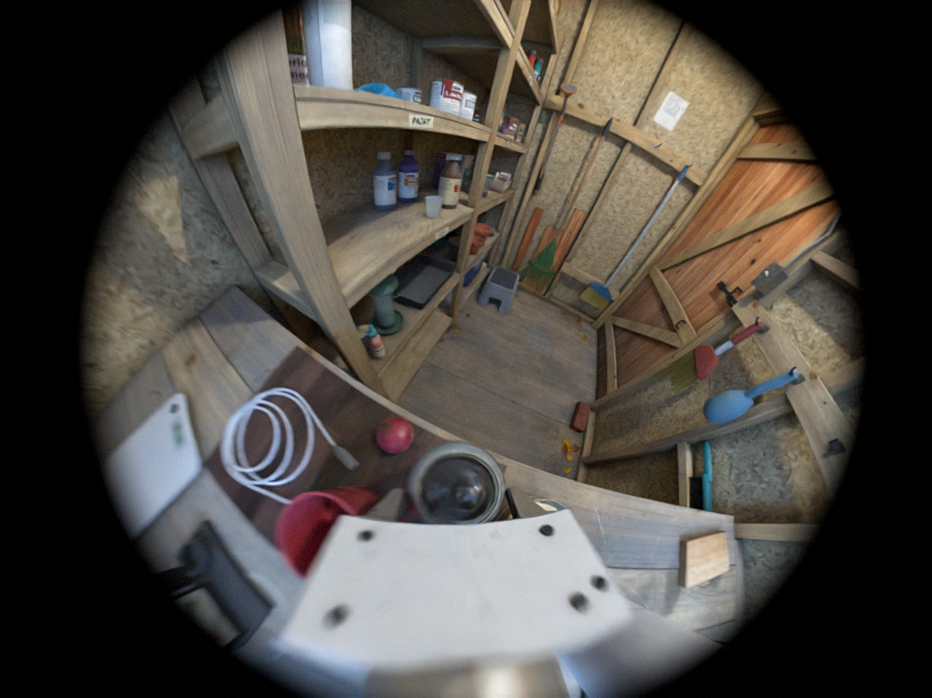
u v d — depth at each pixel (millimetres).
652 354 913
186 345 200
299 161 139
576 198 1039
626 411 935
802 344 181
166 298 166
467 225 816
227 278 292
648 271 1161
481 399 1188
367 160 496
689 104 358
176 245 154
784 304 242
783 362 208
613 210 1067
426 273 989
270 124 85
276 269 355
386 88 176
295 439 199
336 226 503
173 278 170
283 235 179
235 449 159
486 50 265
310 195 182
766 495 162
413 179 611
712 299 567
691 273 729
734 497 236
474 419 1110
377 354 645
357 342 469
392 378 1026
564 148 897
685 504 338
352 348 457
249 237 287
